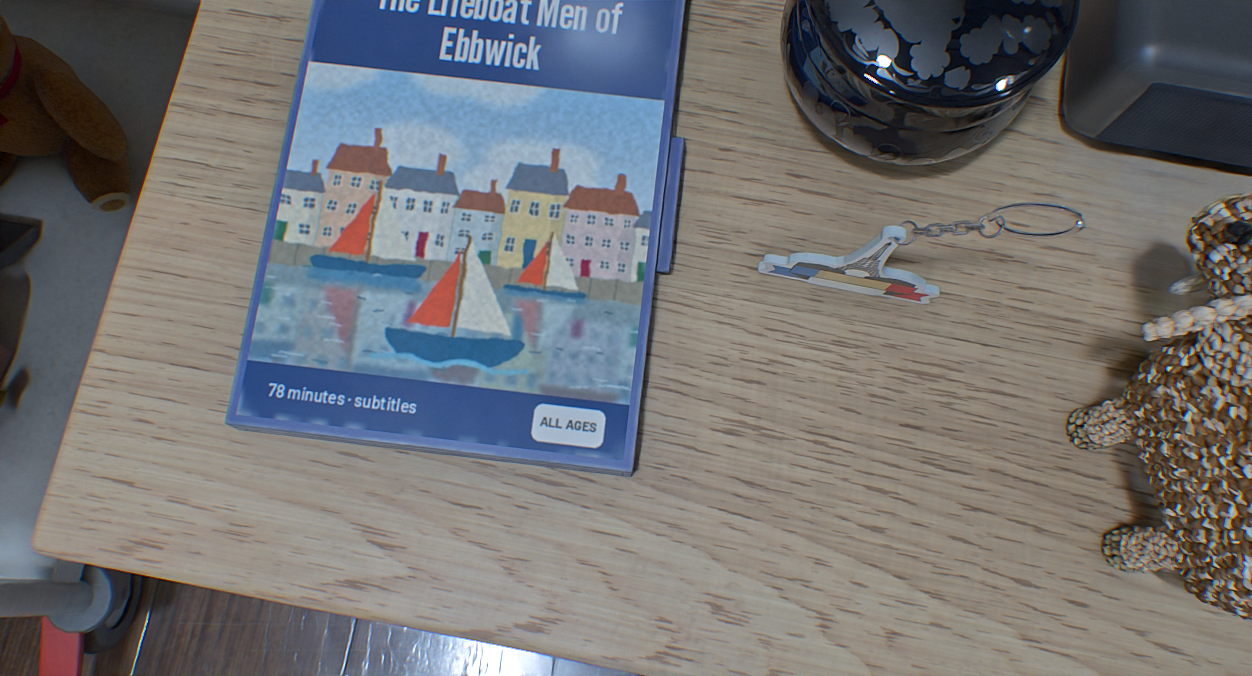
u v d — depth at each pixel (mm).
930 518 365
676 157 385
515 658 946
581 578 360
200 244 389
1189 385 300
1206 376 298
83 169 836
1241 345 281
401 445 358
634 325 366
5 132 799
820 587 360
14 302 855
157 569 361
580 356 364
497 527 364
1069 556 362
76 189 878
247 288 385
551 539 363
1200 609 358
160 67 905
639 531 364
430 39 393
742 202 393
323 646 948
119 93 899
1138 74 344
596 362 363
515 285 370
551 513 366
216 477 369
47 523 365
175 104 403
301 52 408
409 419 359
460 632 357
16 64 765
